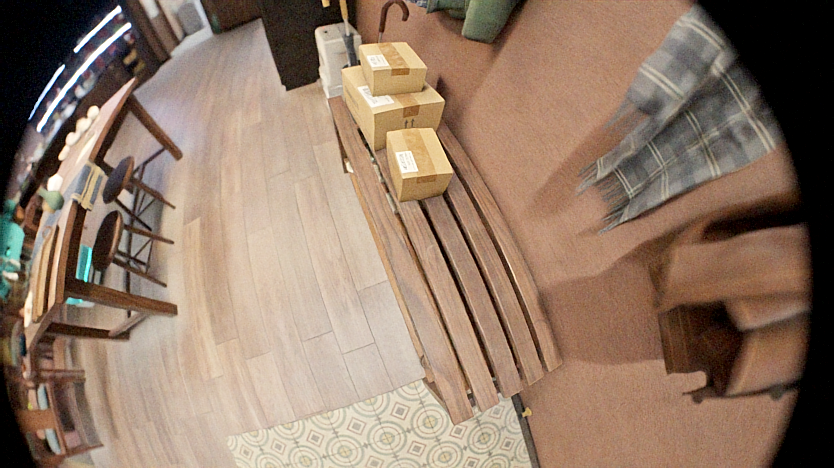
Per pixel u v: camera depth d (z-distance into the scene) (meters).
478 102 0.518
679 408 0.210
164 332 0.869
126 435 0.660
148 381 0.791
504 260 0.625
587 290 0.435
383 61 0.446
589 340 0.460
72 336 0.381
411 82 0.497
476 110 0.544
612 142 0.251
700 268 0.110
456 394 0.530
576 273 0.455
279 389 0.894
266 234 1.031
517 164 0.508
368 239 1.066
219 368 0.878
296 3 0.637
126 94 0.386
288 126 1.186
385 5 0.396
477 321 0.574
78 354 0.671
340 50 0.849
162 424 0.750
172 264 0.948
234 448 0.799
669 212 0.201
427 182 0.549
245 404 0.859
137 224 0.965
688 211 0.167
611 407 0.403
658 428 0.255
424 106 0.540
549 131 0.368
